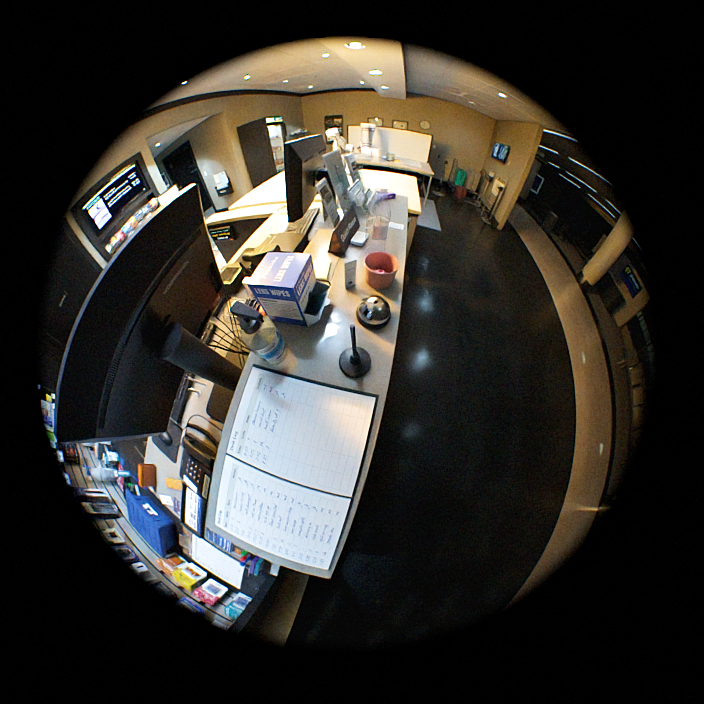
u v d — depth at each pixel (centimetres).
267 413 35.2
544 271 227.5
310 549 22.4
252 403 36.0
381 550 88.3
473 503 99.4
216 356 38.8
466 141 218.8
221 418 53.3
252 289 34.3
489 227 273.4
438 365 154.8
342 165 57.7
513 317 176.3
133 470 38.0
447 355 158.4
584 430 98.6
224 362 41.9
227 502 26.1
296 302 35.9
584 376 132.8
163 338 25.9
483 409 135.5
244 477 29.2
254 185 260.8
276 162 216.7
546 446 107.8
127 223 81.5
